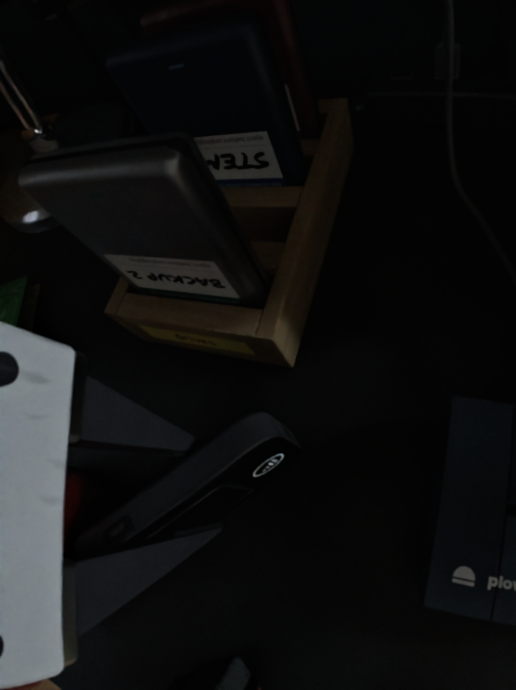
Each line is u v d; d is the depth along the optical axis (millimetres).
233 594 166
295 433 188
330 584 156
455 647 132
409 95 226
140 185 116
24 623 52
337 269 218
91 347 253
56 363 71
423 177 226
